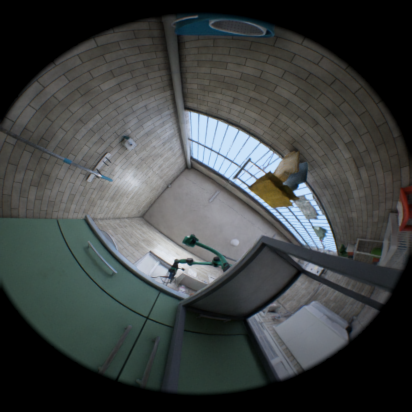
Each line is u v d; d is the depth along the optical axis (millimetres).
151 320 116
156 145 1017
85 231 270
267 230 2221
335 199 393
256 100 308
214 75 202
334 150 183
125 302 136
